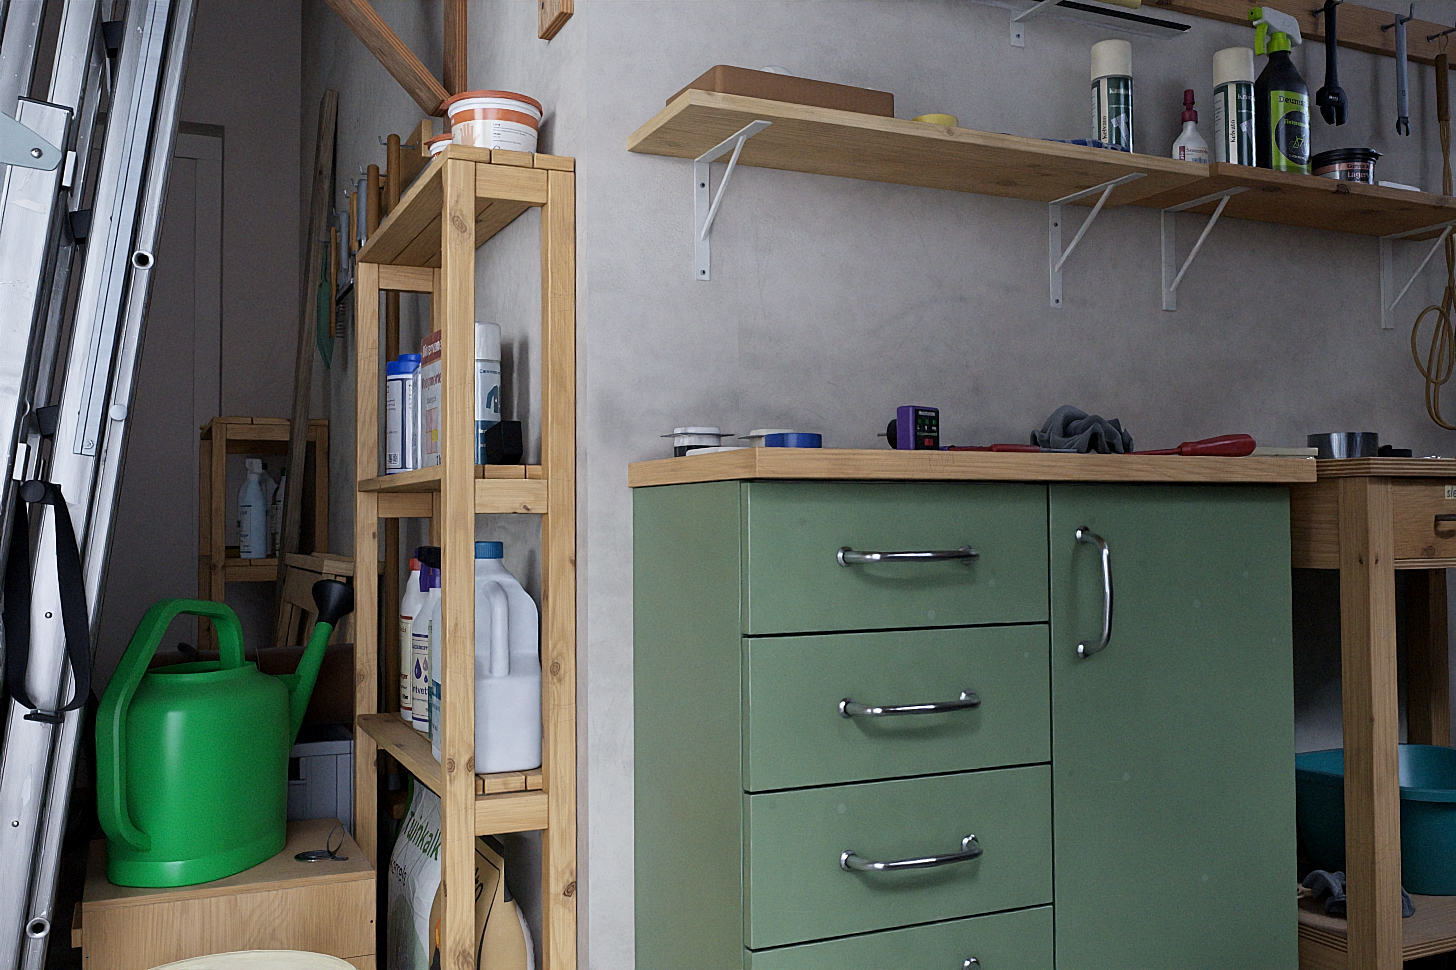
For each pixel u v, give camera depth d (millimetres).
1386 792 1556
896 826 1356
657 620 1514
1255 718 1570
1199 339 1987
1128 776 1485
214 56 4208
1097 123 1828
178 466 4268
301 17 4320
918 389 1773
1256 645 1574
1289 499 1606
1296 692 2045
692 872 1413
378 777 2505
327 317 3228
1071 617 1460
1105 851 1468
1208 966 1525
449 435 1544
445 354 1554
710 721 1374
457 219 1557
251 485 3568
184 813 1700
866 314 1743
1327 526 1628
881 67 1767
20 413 1371
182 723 1701
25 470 1400
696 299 1640
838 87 1536
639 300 1608
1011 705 1421
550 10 1670
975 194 1823
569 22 1656
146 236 1511
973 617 1405
